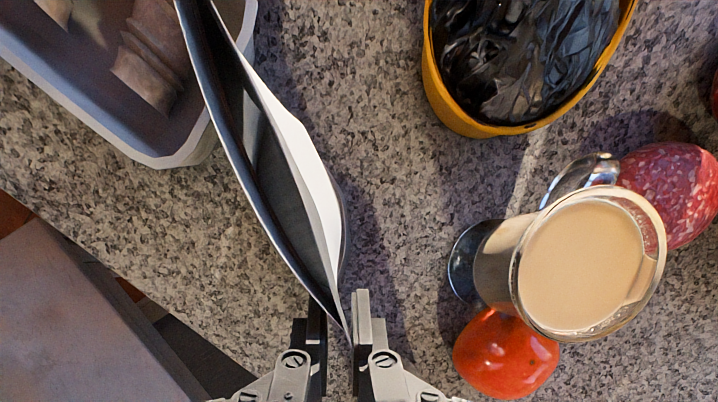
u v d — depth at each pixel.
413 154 0.348
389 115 0.340
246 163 0.161
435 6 0.267
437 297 0.381
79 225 0.354
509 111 0.282
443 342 0.393
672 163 0.324
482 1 0.255
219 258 0.365
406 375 0.166
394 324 0.386
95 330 0.432
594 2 0.256
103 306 0.426
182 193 0.350
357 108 0.338
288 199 0.332
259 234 0.361
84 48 0.323
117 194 0.349
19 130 0.336
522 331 0.320
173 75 0.303
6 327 0.428
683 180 0.326
